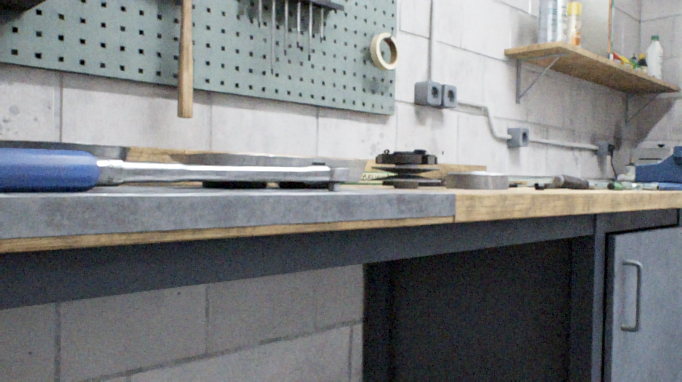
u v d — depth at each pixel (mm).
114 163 483
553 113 2482
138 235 470
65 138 1104
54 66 1066
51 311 1095
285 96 1441
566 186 1230
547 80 2437
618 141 2987
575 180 1245
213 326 1342
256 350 1435
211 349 1340
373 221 664
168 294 1261
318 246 681
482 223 924
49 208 420
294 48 1457
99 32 1121
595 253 1221
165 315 1257
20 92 1049
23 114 1053
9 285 456
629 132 3089
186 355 1295
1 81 1027
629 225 1363
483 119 2106
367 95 1646
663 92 2994
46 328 1089
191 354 1304
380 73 1681
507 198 868
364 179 1380
